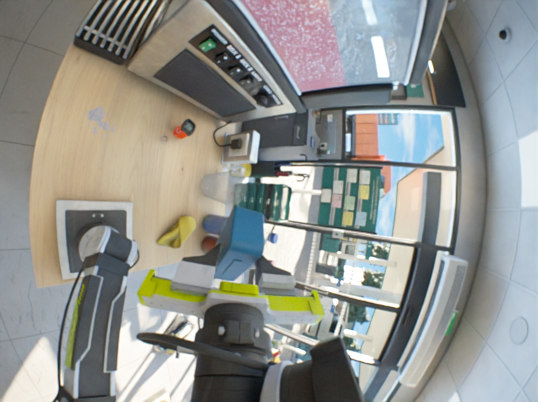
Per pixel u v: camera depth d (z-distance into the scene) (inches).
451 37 38.69
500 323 20.18
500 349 15.87
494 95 27.35
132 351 41.34
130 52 11.78
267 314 5.59
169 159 18.60
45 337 20.02
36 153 7.39
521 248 20.01
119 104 12.57
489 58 23.12
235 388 2.85
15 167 17.20
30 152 19.63
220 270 9.56
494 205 34.44
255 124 74.50
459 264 38.37
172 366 55.24
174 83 14.14
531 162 16.90
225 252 7.92
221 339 3.81
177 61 11.08
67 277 9.64
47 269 8.46
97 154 11.85
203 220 24.02
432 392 34.29
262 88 14.86
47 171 8.38
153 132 16.32
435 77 47.65
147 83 14.38
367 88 12.30
